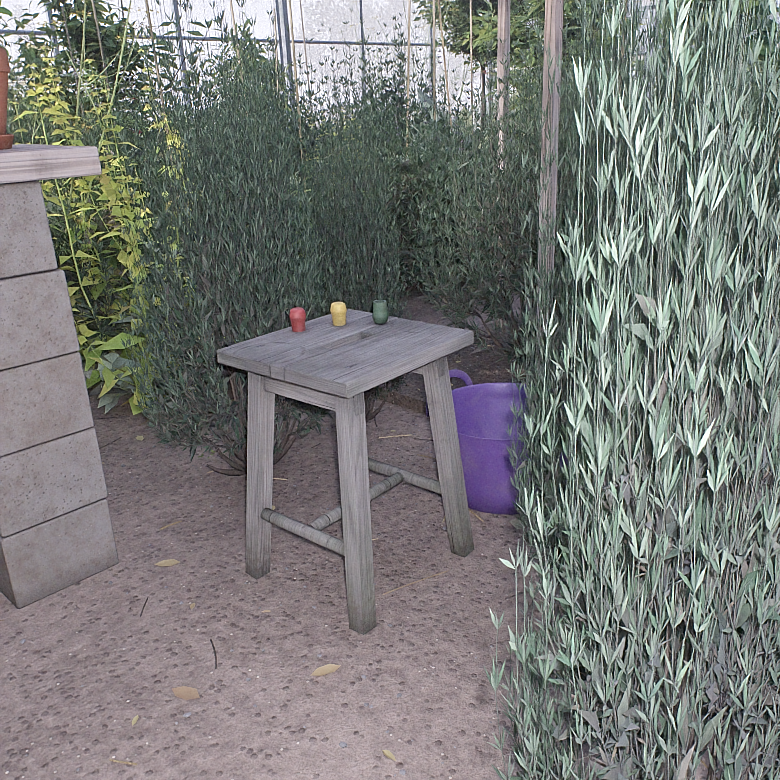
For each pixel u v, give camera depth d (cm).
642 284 55.6
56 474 135.5
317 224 191.2
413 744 103.6
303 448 194.3
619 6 42.0
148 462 190.6
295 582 139.7
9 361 125.4
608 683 48.1
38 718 111.5
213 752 104.0
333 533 155.1
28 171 121.0
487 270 202.3
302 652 121.8
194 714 110.6
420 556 145.8
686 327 57.1
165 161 144.8
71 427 135.5
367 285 186.2
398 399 218.0
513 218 197.6
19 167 119.9
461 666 117.2
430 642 122.6
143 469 187.0
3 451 128.0
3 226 120.8
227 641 125.2
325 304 176.6
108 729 108.8
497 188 213.1
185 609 133.7
